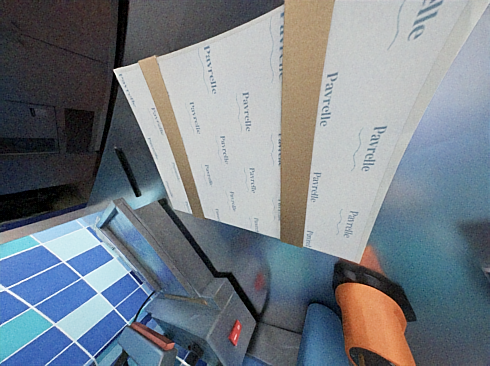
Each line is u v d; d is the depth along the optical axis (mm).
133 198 420
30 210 5873
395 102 92
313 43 96
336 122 107
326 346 205
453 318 170
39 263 707
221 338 309
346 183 122
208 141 168
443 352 192
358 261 149
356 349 153
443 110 110
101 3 1050
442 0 77
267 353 329
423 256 154
